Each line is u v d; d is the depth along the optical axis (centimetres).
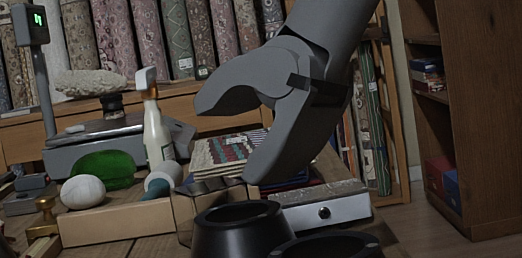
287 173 63.0
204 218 78.6
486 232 302.3
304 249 66.0
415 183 425.1
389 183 394.4
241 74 59.8
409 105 425.1
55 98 336.0
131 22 353.0
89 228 98.5
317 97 58.8
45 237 98.8
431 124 368.1
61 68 334.4
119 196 130.7
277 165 59.6
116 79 311.5
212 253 74.7
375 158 391.3
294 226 86.0
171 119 177.8
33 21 158.6
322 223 86.3
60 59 333.9
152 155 141.0
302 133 59.3
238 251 73.8
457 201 313.1
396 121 378.7
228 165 104.0
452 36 290.1
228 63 60.6
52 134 165.2
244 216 84.4
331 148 143.1
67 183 123.5
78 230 98.5
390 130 426.9
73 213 99.1
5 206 127.4
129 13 352.2
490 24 289.7
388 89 376.2
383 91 414.8
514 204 300.8
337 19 56.6
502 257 279.2
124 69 331.0
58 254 97.1
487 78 292.9
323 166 127.2
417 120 367.7
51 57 332.6
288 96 57.3
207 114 64.8
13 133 289.5
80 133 153.0
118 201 126.4
